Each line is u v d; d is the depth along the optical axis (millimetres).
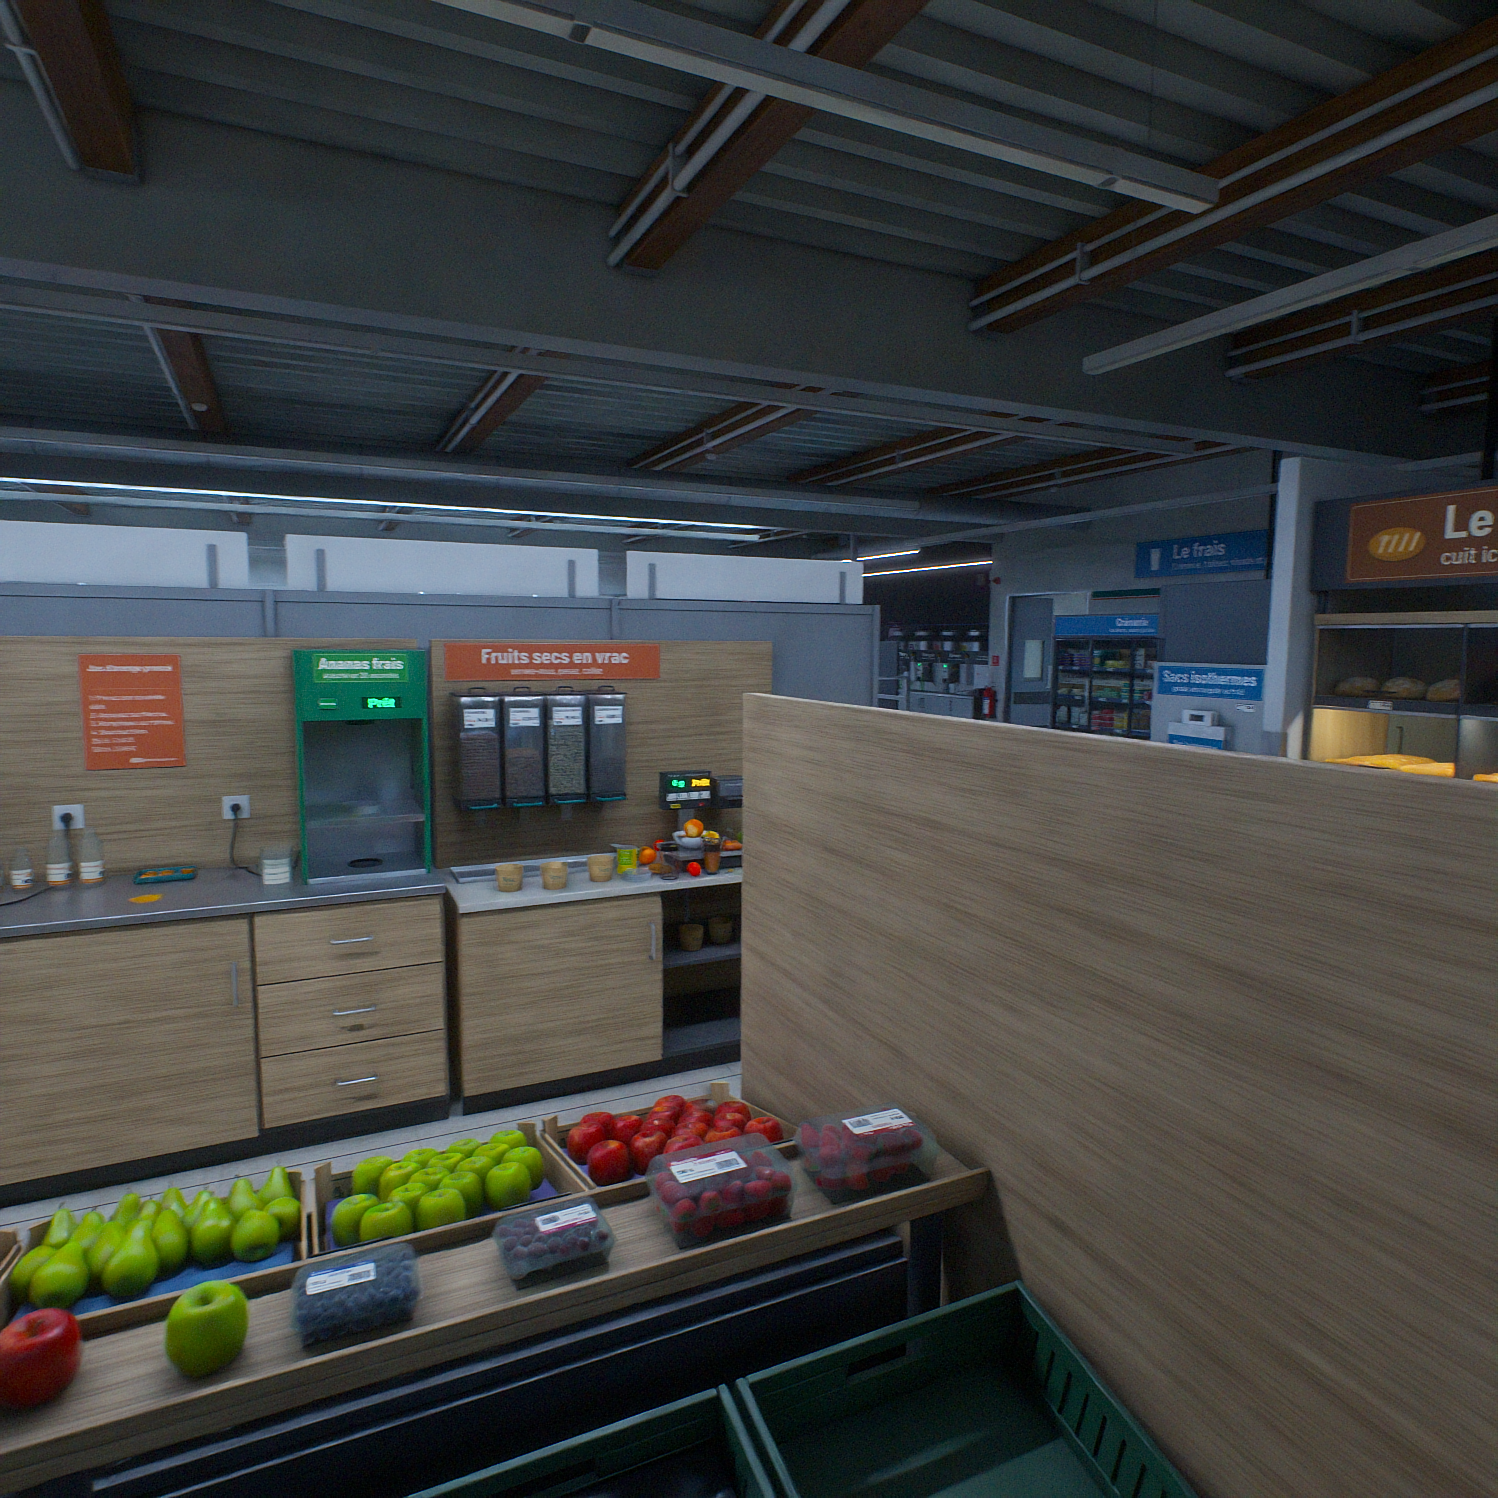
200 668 3471
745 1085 2037
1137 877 1065
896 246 5230
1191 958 1004
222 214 3979
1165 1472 1021
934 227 4964
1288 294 3676
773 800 1866
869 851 1561
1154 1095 1055
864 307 5301
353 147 4137
